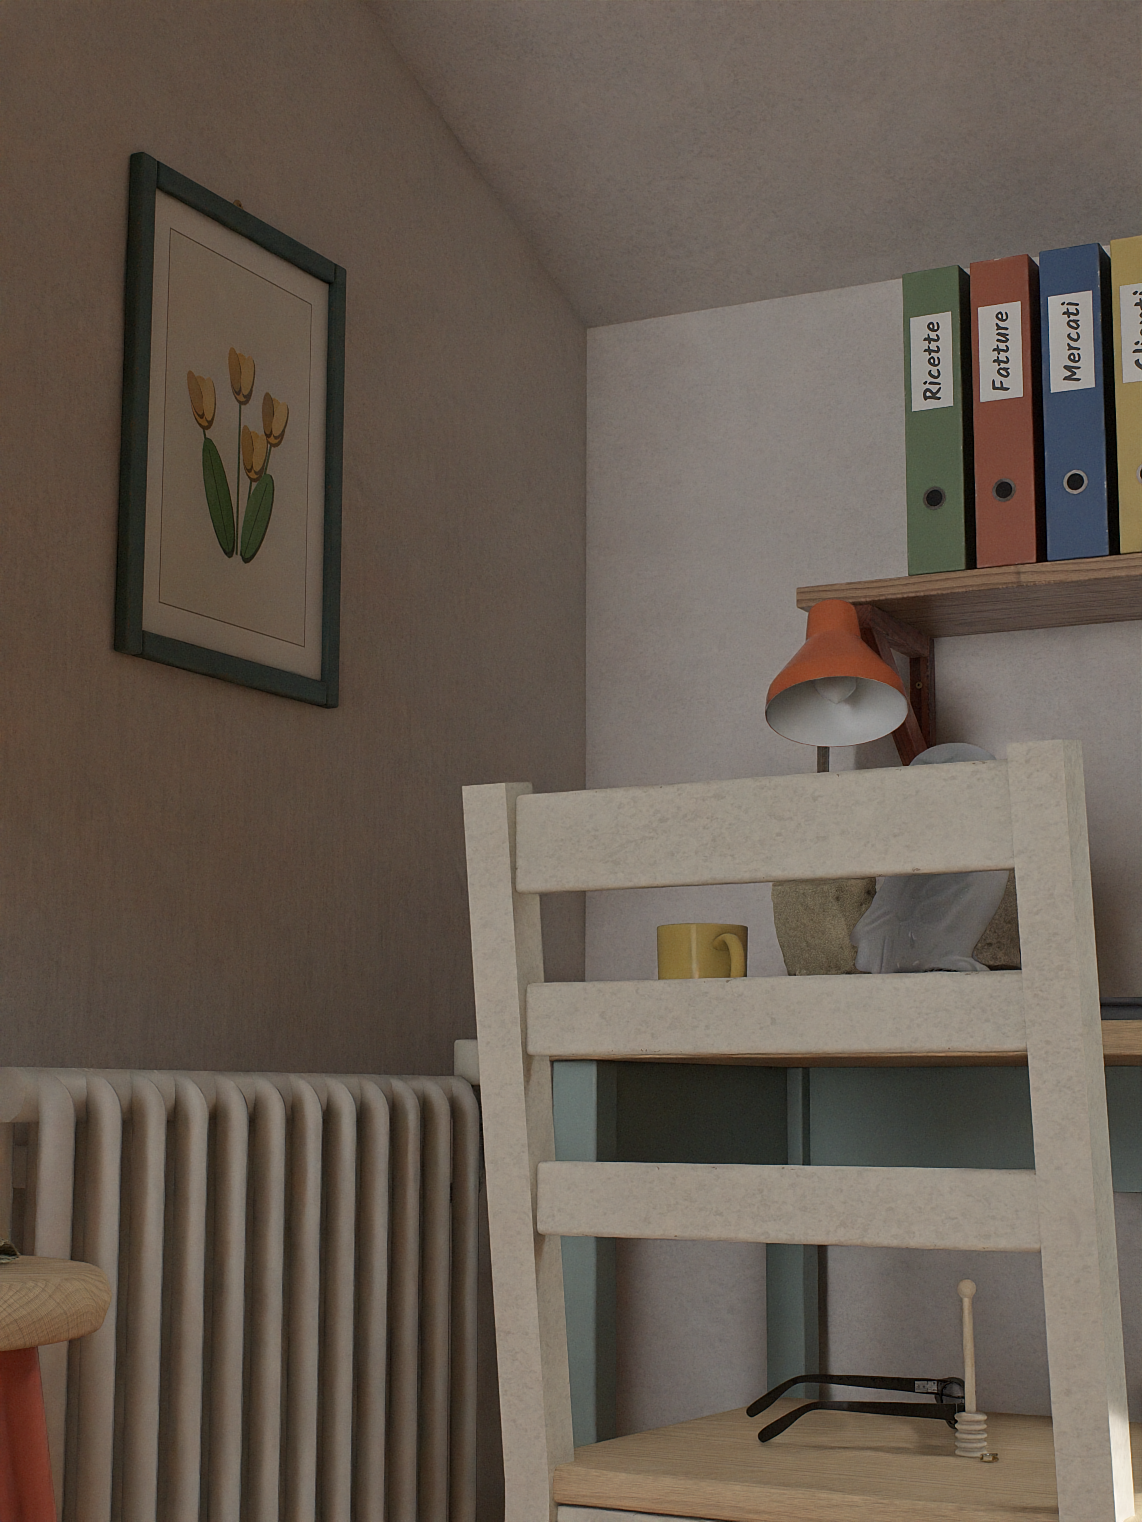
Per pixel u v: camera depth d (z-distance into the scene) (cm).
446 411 229.0
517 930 146.6
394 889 214.6
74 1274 111.8
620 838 143.1
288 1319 179.4
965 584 213.6
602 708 251.3
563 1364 147.5
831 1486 138.2
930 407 217.4
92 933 175.5
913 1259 228.0
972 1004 131.7
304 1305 178.9
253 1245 175.8
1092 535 208.8
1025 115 218.7
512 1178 146.3
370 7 220.3
